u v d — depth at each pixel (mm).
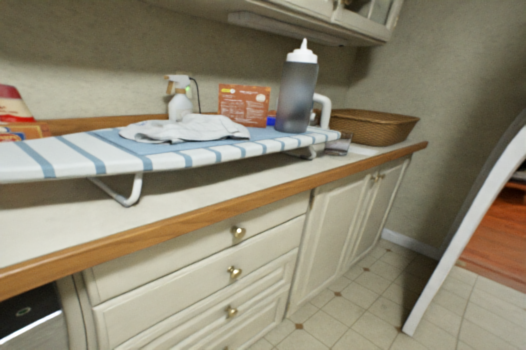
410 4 1473
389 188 1313
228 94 733
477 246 1924
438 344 1178
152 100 983
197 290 626
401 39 1528
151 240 429
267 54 1247
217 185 599
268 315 965
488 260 1776
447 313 1328
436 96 1495
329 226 1004
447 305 1375
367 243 1455
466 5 1359
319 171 743
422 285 1497
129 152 466
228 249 652
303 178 680
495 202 2746
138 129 587
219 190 573
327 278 1240
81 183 560
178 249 531
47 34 736
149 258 492
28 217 423
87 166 403
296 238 858
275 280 883
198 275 606
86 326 486
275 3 765
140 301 519
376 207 1298
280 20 921
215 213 502
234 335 853
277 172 711
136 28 851
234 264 683
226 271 672
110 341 511
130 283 485
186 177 632
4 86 579
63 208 457
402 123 1043
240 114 759
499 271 1683
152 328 584
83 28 771
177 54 972
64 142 501
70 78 791
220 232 595
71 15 752
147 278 508
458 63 1397
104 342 507
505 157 795
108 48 823
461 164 1508
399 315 1287
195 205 501
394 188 1371
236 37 1103
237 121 768
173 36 936
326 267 1168
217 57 1084
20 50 719
